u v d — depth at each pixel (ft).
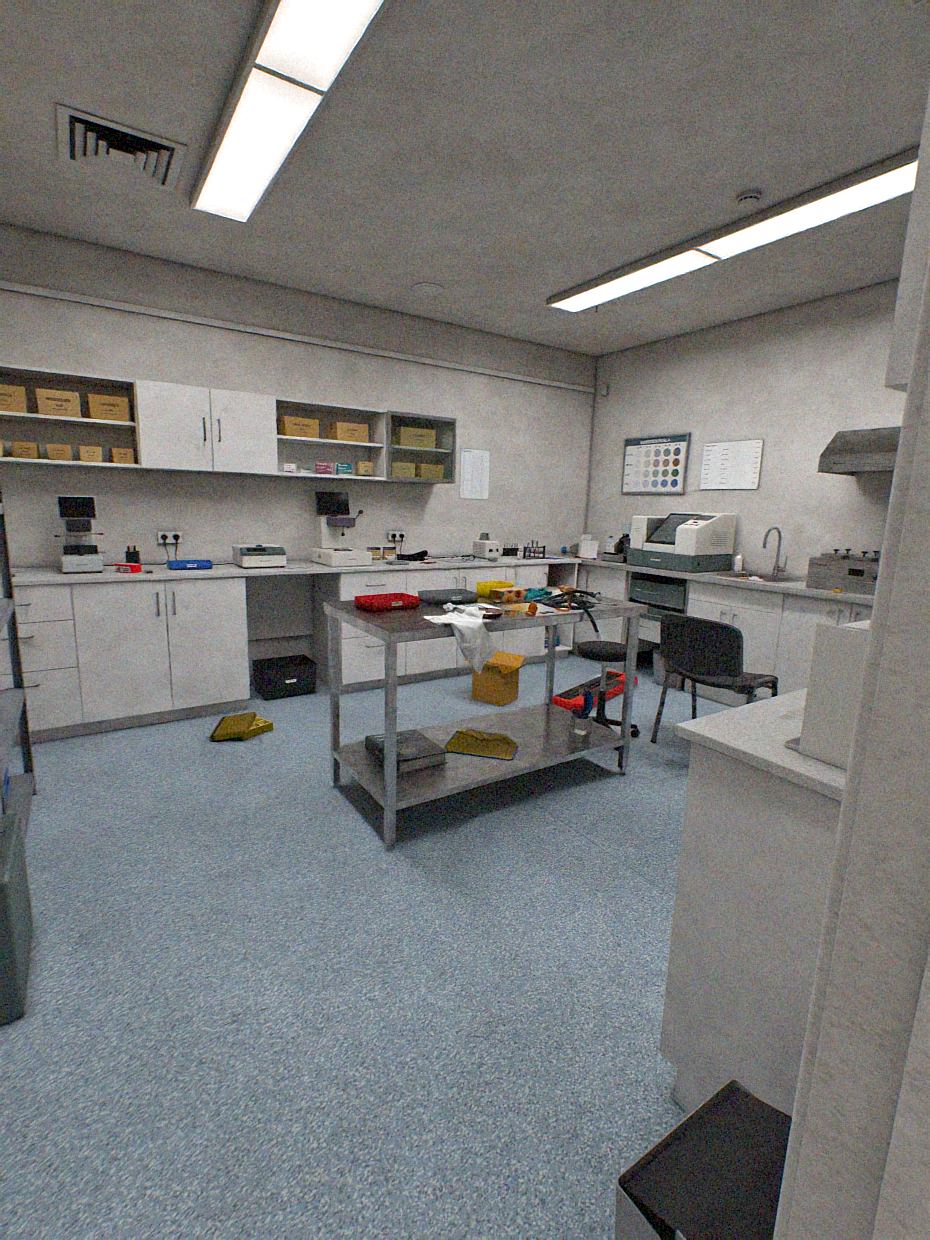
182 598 11.347
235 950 5.892
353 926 6.272
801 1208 1.182
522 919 6.454
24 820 7.507
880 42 5.920
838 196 8.558
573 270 11.866
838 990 1.088
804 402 13.465
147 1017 5.108
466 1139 4.205
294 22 5.720
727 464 15.122
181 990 5.397
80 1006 5.198
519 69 6.434
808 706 3.654
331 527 14.000
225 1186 3.875
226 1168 3.979
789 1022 3.682
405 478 14.518
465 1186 3.915
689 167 8.179
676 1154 2.928
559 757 9.090
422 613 8.209
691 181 8.526
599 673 16.103
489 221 9.914
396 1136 4.211
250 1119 4.296
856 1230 1.094
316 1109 4.381
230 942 5.995
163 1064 4.691
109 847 7.540
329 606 8.638
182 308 12.254
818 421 13.244
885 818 1.000
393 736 7.374
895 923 1.000
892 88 6.552
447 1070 4.712
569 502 19.019
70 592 10.338
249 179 8.573
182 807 8.558
